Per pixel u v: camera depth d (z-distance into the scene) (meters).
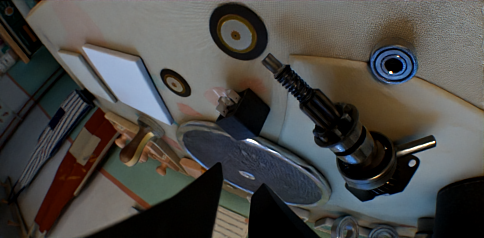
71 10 0.146
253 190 0.380
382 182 0.093
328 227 0.394
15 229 0.512
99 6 0.126
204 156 0.320
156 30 0.127
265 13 0.086
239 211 0.554
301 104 0.098
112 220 0.560
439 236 0.099
